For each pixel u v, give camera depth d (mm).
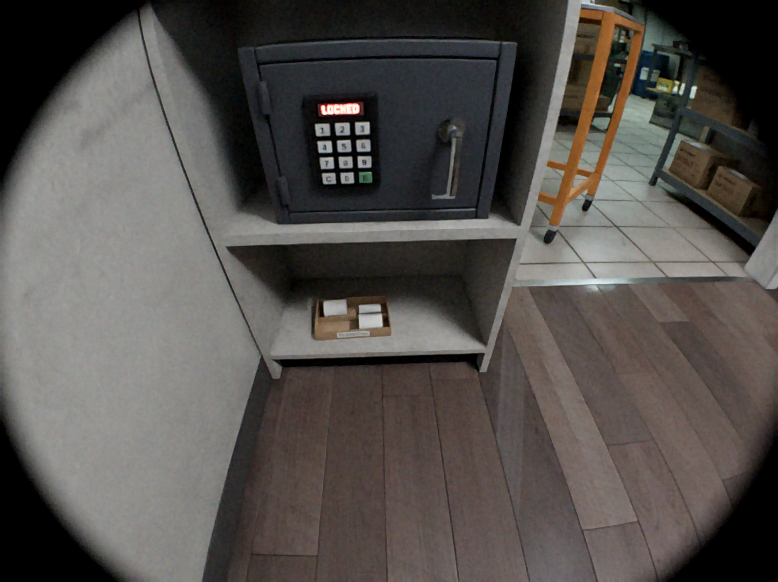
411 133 530
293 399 876
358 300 977
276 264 934
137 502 380
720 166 1505
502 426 812
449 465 743
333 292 1039
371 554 608
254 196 737
